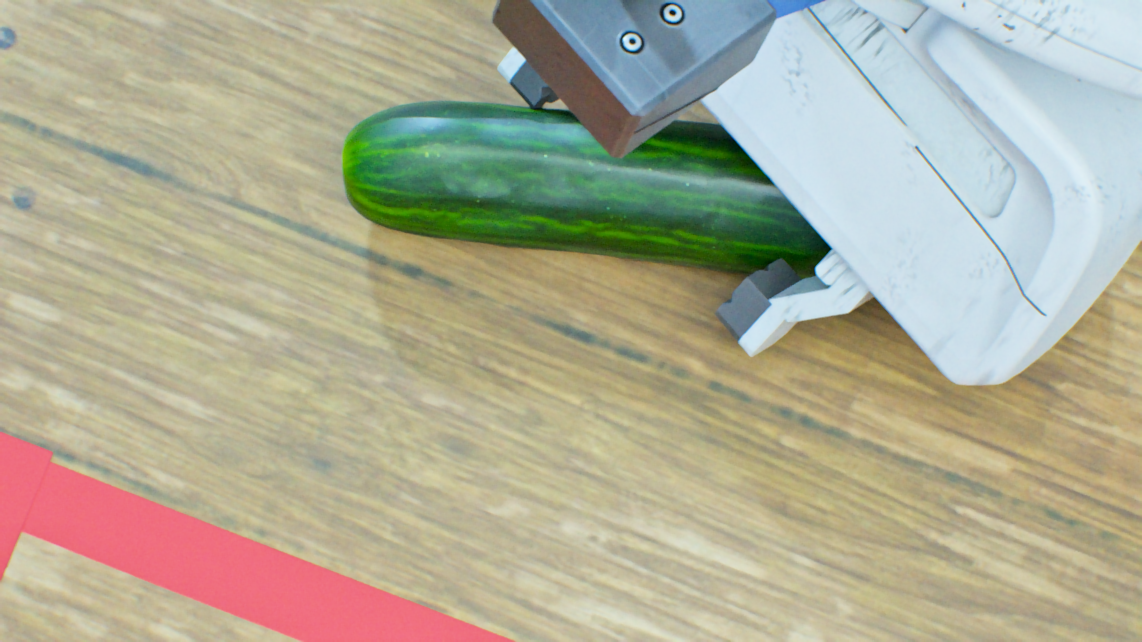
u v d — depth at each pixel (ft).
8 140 2.929
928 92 2.592
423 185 2.810
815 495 2.863
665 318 2.898
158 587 2.837
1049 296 2.561
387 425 2.873
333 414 2.874
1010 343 2.599
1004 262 2.588
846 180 2.647
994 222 2.584
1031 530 2.858
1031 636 2.836
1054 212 2.524
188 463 2.862
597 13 2.268
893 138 2.613
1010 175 2.573
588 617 2.836
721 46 2.278
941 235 2.614
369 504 2.856
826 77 2.630
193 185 2.921
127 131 2.932
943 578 2.847
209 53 2.950
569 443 2.871
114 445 2.865
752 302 2.770
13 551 2.842
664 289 2.904
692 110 2.943
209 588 2.836
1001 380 2.632
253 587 2.837
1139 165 2.566
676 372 2.887
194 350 2.886
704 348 2.892
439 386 2.881
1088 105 2.554
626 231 2.820
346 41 2.954
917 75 2.593
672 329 2.896
